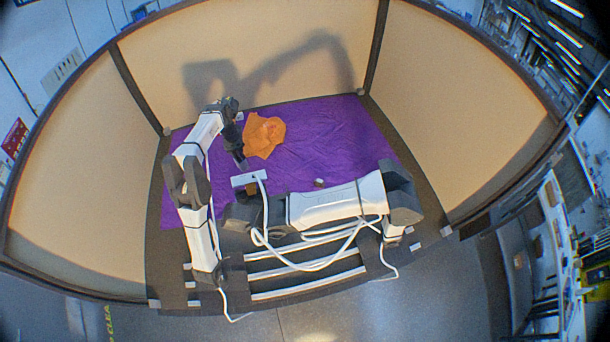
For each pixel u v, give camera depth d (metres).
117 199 0.562
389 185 0.331
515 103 0.272
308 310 1.177
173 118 0.971
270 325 1.120
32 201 0.132
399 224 0.329
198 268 0.465
